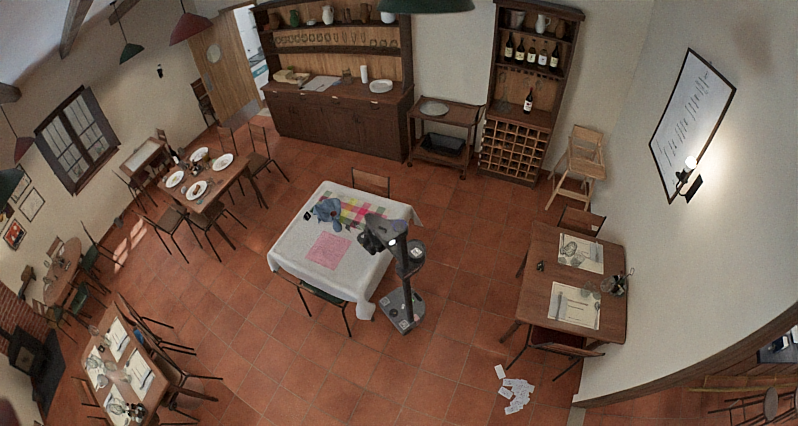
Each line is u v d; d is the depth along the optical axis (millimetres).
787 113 345
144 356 1277
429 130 3689
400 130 3275
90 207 2587
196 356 1978
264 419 1677
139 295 2349
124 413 849
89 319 1978
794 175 329
